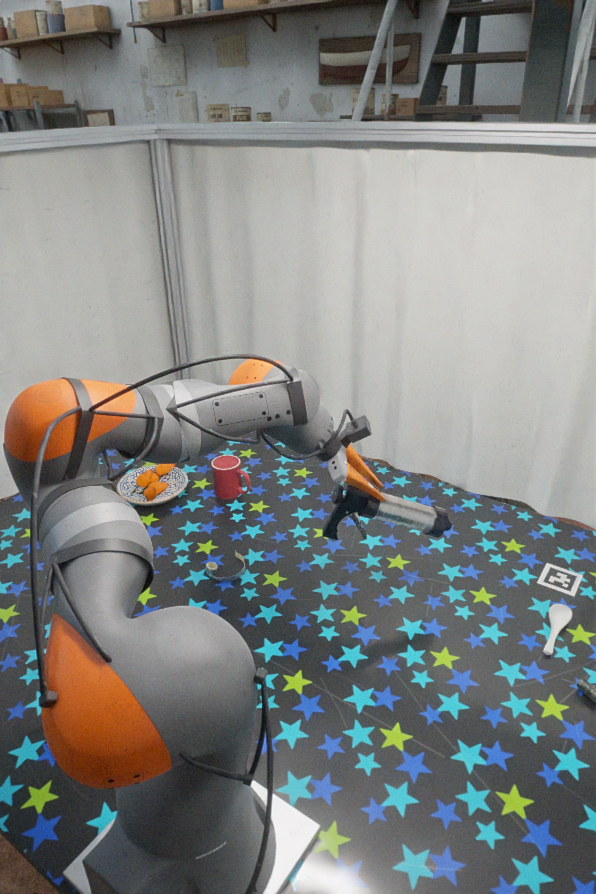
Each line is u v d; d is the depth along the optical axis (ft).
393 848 2.957
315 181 5.298
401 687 3.794
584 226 4.269
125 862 2.410
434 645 4.084
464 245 4.813
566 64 4.940
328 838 3.007
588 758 3.341
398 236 5.102
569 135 3.946
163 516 5.433
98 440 2.949
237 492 5.664
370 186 5.036
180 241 6.476
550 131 3.977
